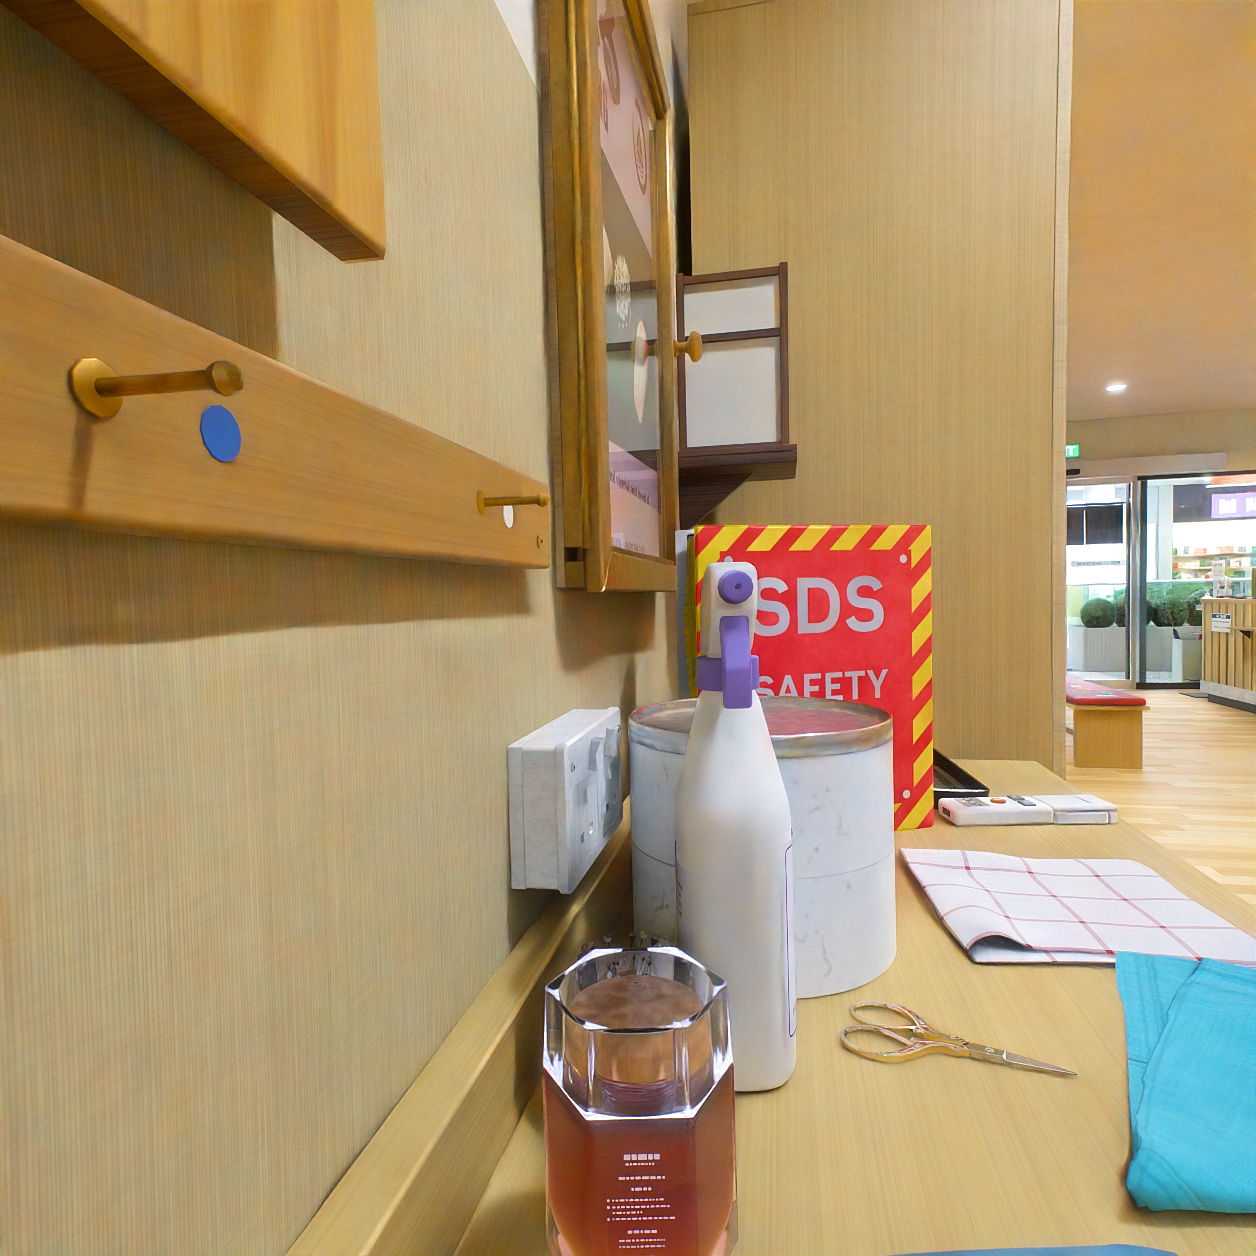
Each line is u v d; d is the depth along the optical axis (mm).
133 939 191
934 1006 466
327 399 246
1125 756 4761
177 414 185
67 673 174
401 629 323
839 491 1171
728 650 378
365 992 292
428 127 359
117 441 169
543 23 528
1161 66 2636
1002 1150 349
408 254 336
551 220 534
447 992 362
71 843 175
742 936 383
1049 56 1090
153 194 201
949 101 1117
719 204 1185
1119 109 2856
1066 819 808
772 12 1158
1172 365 6237
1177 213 3672
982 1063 411
